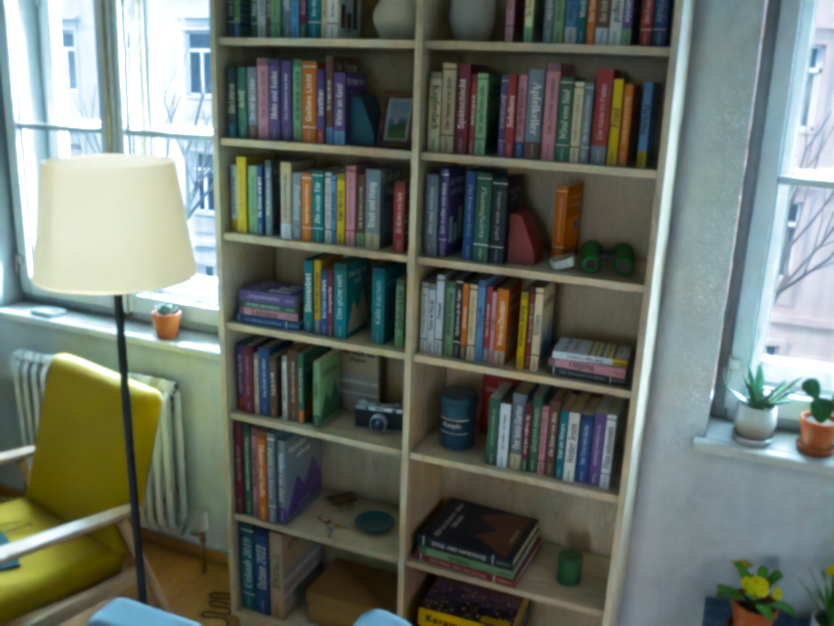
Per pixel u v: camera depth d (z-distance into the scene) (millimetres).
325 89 2034
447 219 2008
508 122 1874
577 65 2019
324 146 2041
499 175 1971
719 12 1892
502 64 2089
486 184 1935
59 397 2541
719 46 1911
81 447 2456
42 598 2163
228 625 2626
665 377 2165
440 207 2002
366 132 2046
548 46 1773
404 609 2320
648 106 1756
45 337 3019
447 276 2054
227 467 2420
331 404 2349
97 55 2697
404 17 1947
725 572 2238
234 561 2516
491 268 1955
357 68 2129
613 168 1787
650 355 2029
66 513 2474
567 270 1939
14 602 2094
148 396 2343
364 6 2189
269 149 2382
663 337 2140
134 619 1763
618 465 2141
